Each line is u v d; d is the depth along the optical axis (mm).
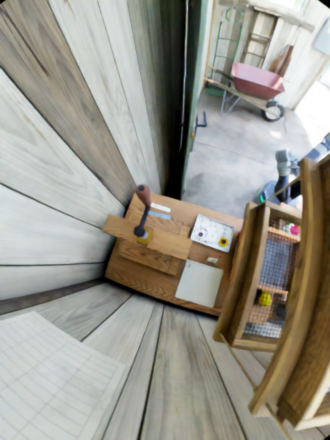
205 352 275
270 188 1300
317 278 95
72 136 267
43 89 160
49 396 84
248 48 1307
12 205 187
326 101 2015
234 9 862
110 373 155
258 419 96
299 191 1102
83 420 74
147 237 392
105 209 511
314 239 104
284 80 1390
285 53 1090
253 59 1433
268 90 1257
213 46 1470
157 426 89
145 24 274
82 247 432
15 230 202
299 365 73
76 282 437
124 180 589
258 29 994
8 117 132
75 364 146
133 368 181
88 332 233
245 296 218
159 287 546
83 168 338
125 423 86
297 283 104
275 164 1635
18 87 124
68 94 209
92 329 248
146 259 482
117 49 251
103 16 159
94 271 547
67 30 128
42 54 124
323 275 92
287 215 242
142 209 630
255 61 1449
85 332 229
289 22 722
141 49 329
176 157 1677
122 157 514
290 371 76
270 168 1625
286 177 570
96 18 152
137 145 595
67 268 378
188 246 387
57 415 68
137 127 535
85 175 355
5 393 59
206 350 284
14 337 132
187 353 260
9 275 199
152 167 902
